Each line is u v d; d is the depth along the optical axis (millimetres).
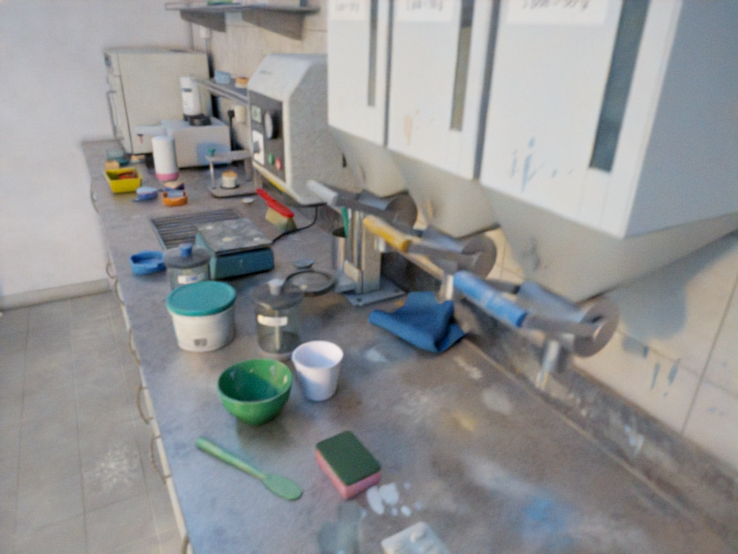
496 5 538
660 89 400
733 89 445
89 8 2659
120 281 1369
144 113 2545
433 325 1142
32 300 3050
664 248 526
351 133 940
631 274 556
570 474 817
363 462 782
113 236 1648
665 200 459
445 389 1000
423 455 844
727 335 676
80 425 2168
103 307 3053
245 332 1162
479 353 1114
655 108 406
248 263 1399
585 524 735
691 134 440
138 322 1188
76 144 2862
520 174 542
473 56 570
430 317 1173
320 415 923
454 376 1038
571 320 565
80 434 2122
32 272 3001
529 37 499
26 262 2966
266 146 1094
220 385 889
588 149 465
